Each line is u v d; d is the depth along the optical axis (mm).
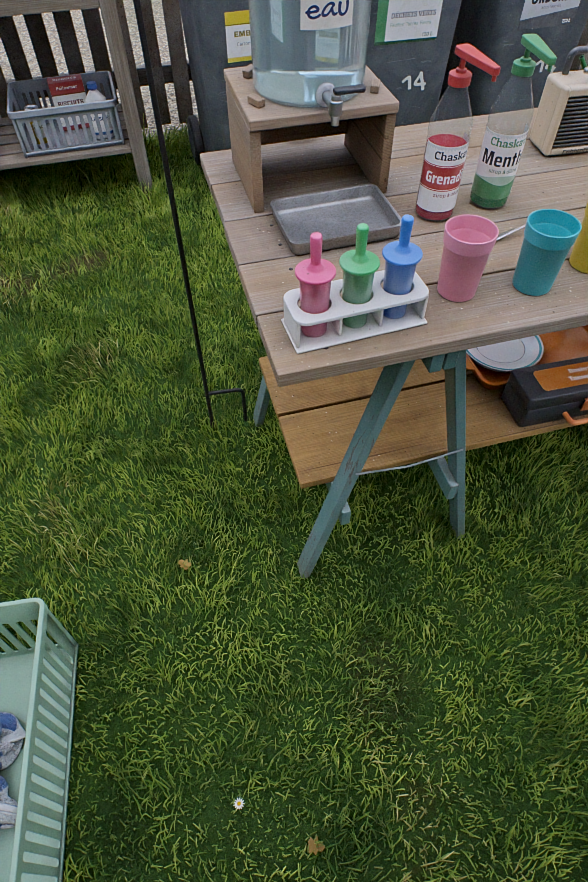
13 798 1152
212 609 1395
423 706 1234
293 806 1146
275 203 1023
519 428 1337
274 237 997
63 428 1730
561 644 1337
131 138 2307
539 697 1249
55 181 2568
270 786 1168
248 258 960
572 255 933
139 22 940
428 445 1309
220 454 1656
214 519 1548
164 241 2317
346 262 774
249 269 942
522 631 1357
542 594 1412
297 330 796
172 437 1721
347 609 1393
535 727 1213
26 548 1499
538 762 1179
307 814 1138
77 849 1093
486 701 1263
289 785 1130
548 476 1597
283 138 1139
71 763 1196
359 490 1556
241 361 1877
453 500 1372
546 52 822
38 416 1775
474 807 1143
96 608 1382
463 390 1021
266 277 929
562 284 912
